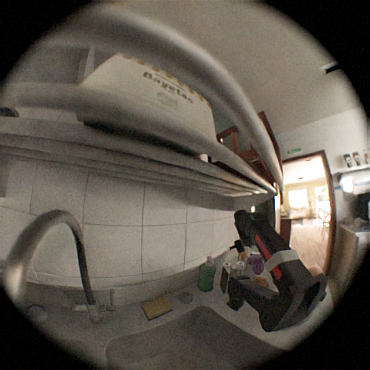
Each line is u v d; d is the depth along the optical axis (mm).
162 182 347
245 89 819
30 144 71
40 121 53
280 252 111
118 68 70
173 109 109
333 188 520
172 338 143
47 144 92
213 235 527
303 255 1005
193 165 184
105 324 107
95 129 98
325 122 525
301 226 2744
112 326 109
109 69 64
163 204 393
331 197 542
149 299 264
